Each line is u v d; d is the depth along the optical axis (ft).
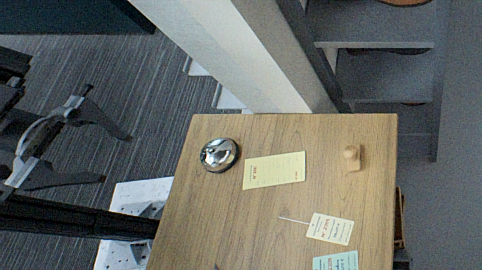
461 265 5.588
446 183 6.141
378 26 3.015
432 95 3.970
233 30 2.156
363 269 2.733
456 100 6.838
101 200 5.888
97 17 6.710
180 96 6.741
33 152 1.848
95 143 6.306
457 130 6.570
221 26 2.119
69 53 7.094
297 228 2.850
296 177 3.011
